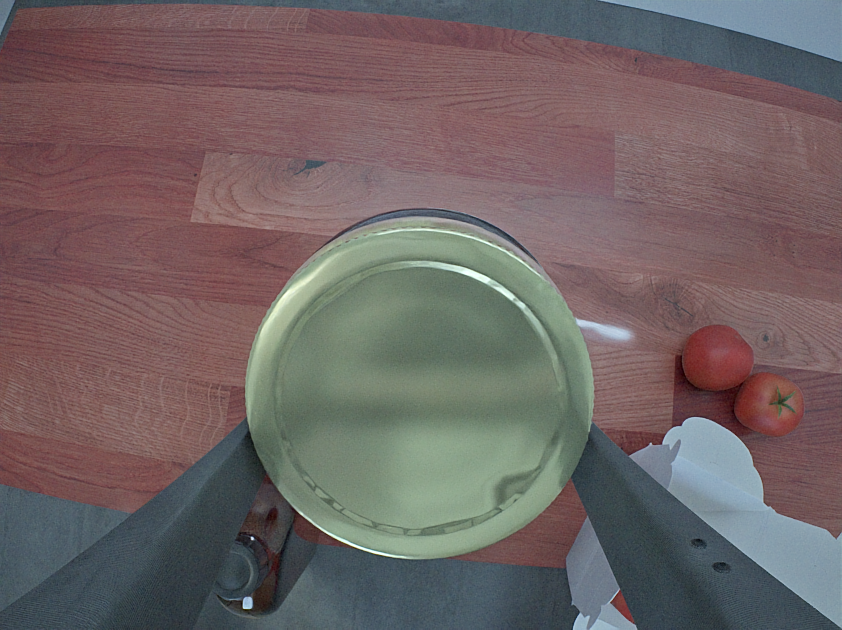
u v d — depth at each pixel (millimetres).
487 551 484
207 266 524
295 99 557
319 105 556
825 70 587
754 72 581
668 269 534
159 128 549
